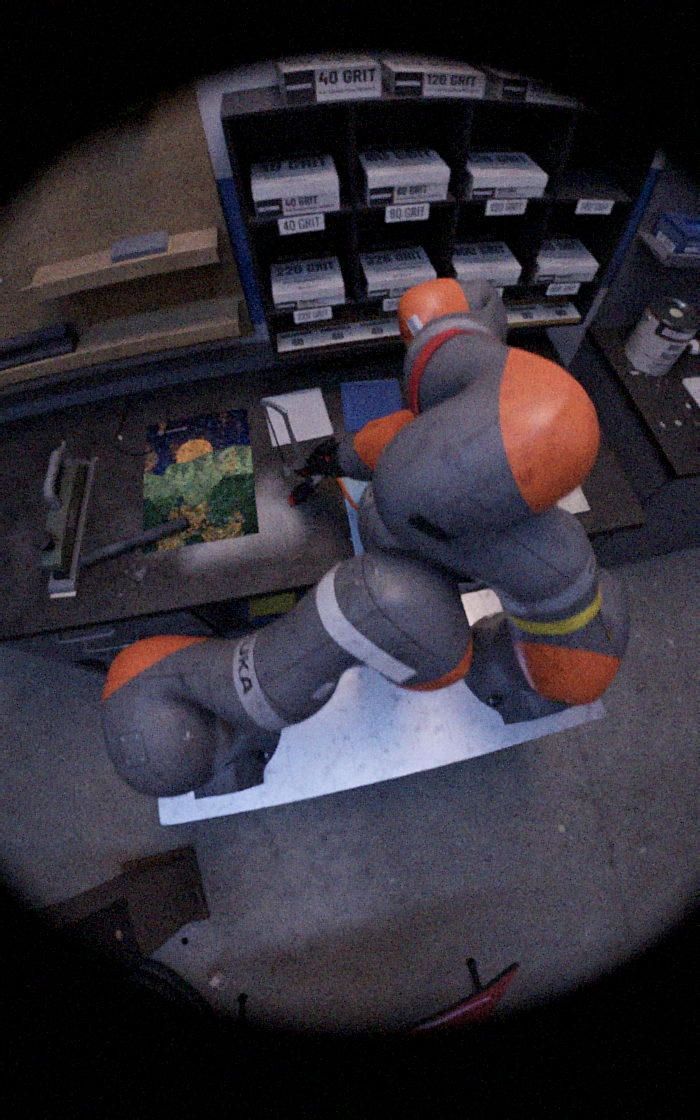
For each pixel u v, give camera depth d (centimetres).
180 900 132.2
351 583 45.5
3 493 114.8
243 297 109.7
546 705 84.1
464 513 38.2
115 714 57.3
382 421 77.8
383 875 149.5
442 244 94.1
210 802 90.5
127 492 113.9
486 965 134.8
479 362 43.1
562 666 58.2
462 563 46.0
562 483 36.3
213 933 140.5
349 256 94.1
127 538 104.6
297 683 49.5
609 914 139.9
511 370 38.3
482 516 38.3
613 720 170.6
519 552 46.4
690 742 165.3
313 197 76.7
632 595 192.9
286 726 54.6
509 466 35.0
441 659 47.4
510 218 100.8
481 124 80.7
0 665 182.1
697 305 133.9
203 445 119.7
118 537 108.3
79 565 105.0
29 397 120.5
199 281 103.0
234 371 130.2
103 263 87.4
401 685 51.2
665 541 172.2
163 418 124.3
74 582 101.9
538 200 83.0
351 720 97.6
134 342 101.3
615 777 161.3
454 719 97.4
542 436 34.0
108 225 85.2
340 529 108.4
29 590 102.5
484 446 35.3
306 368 131.5
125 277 86.1
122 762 55.7
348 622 44.7
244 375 130.8
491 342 45.4
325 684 50.2
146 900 113.9
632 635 185.2
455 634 47.7
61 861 149.1
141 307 105.6
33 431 123.9
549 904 143.1
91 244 87.9
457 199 81.1
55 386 119.6
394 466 39.9
